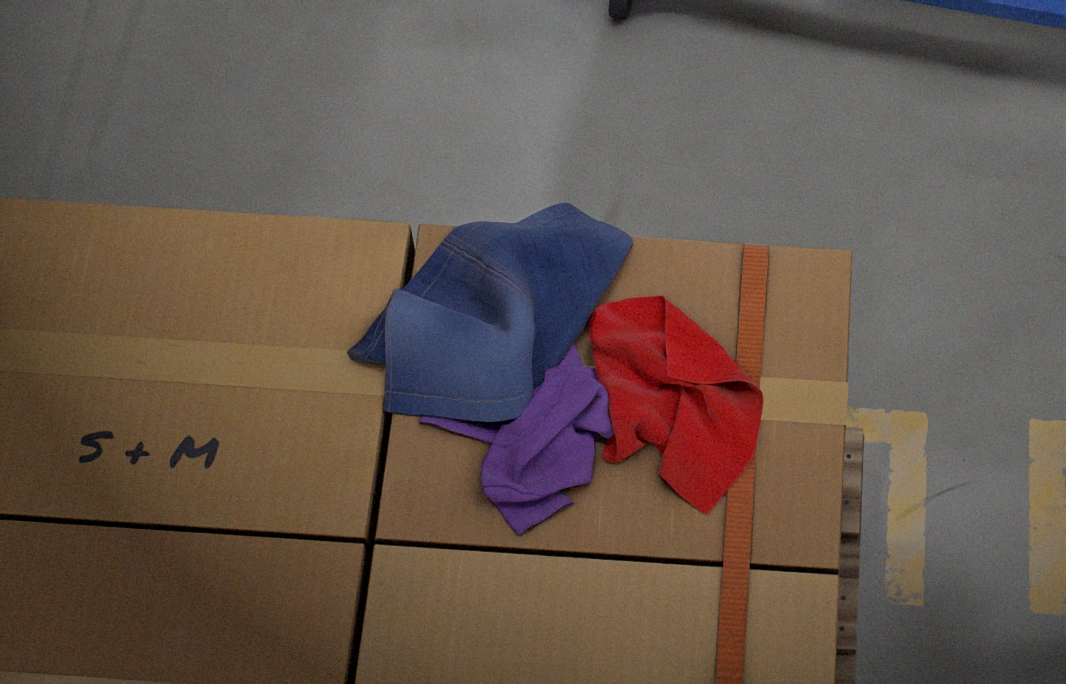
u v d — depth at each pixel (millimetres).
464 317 2734
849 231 3692
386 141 3767
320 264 2839
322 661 2604
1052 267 3663
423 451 2724
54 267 2836
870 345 3598
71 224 2864
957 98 3809
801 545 2670
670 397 2752
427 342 2726
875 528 3457
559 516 2686
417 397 2743
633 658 2607
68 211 2873
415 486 2703
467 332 2722
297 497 2696
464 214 3704
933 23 3877
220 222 2866
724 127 3781
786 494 2700
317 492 2699
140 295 2819
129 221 2867
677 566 2658
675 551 2666
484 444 2728
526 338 2720
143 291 2821
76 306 2812
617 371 2758
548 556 2663
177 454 2721
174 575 2651
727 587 2642
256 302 2815
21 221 2866
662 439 2713
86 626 2623
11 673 2596
